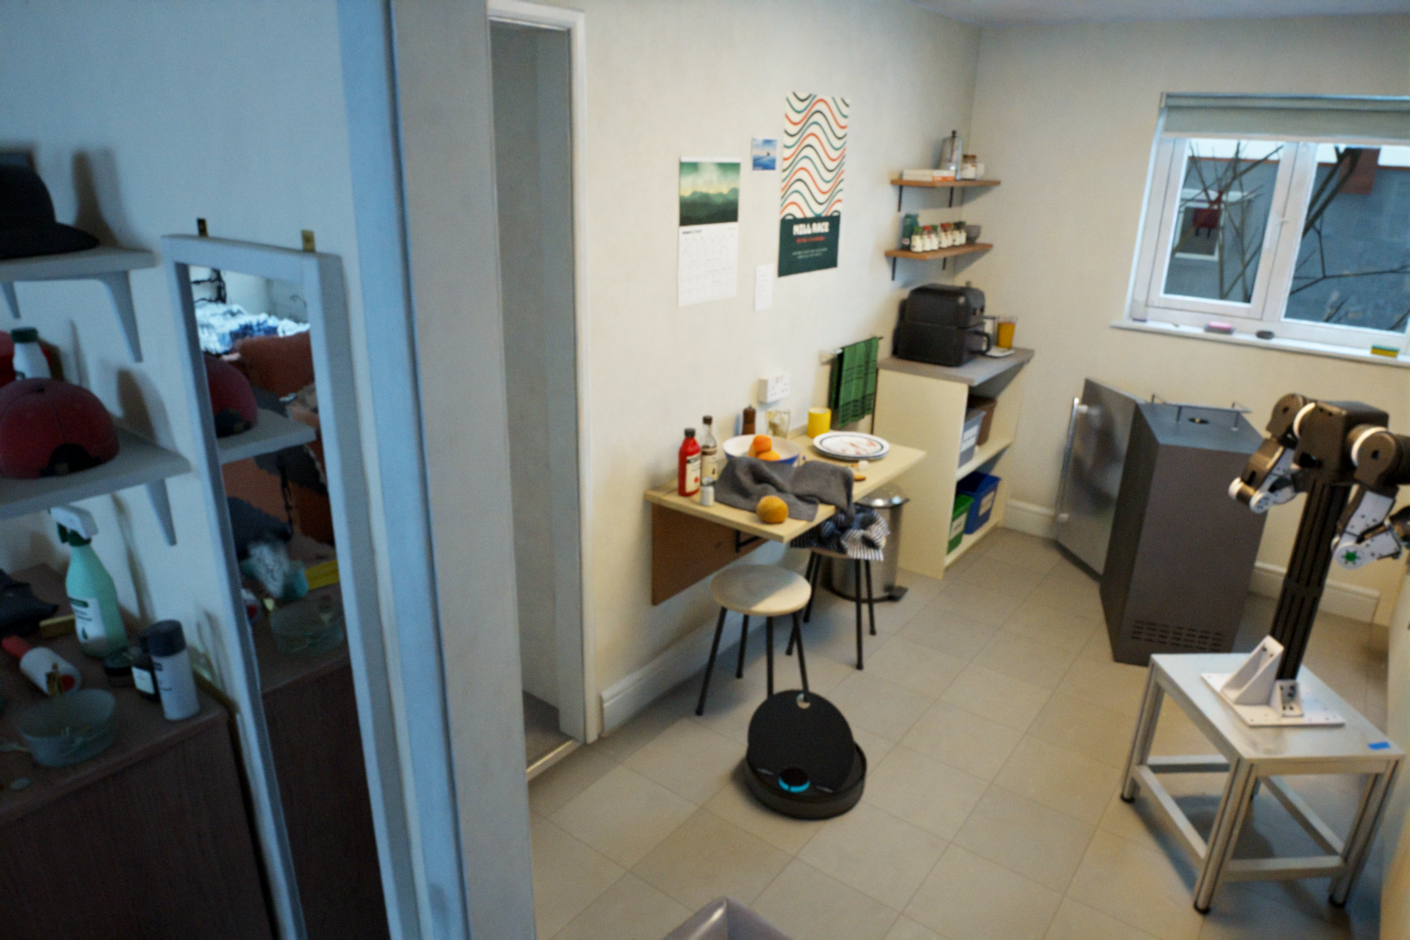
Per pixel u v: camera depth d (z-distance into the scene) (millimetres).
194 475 1250
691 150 2512
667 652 2982
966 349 3663
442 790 1017
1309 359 3456
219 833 1406
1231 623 3058
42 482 1150
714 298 2753
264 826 1452
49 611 1560
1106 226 3789
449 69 804
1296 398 2064
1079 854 2323
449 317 868
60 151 1265
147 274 1179
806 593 2736
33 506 1100
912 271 3875
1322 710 2128
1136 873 2259
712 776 2599
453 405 896
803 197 3033
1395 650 2884
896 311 3833
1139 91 3577
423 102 791
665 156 2431
